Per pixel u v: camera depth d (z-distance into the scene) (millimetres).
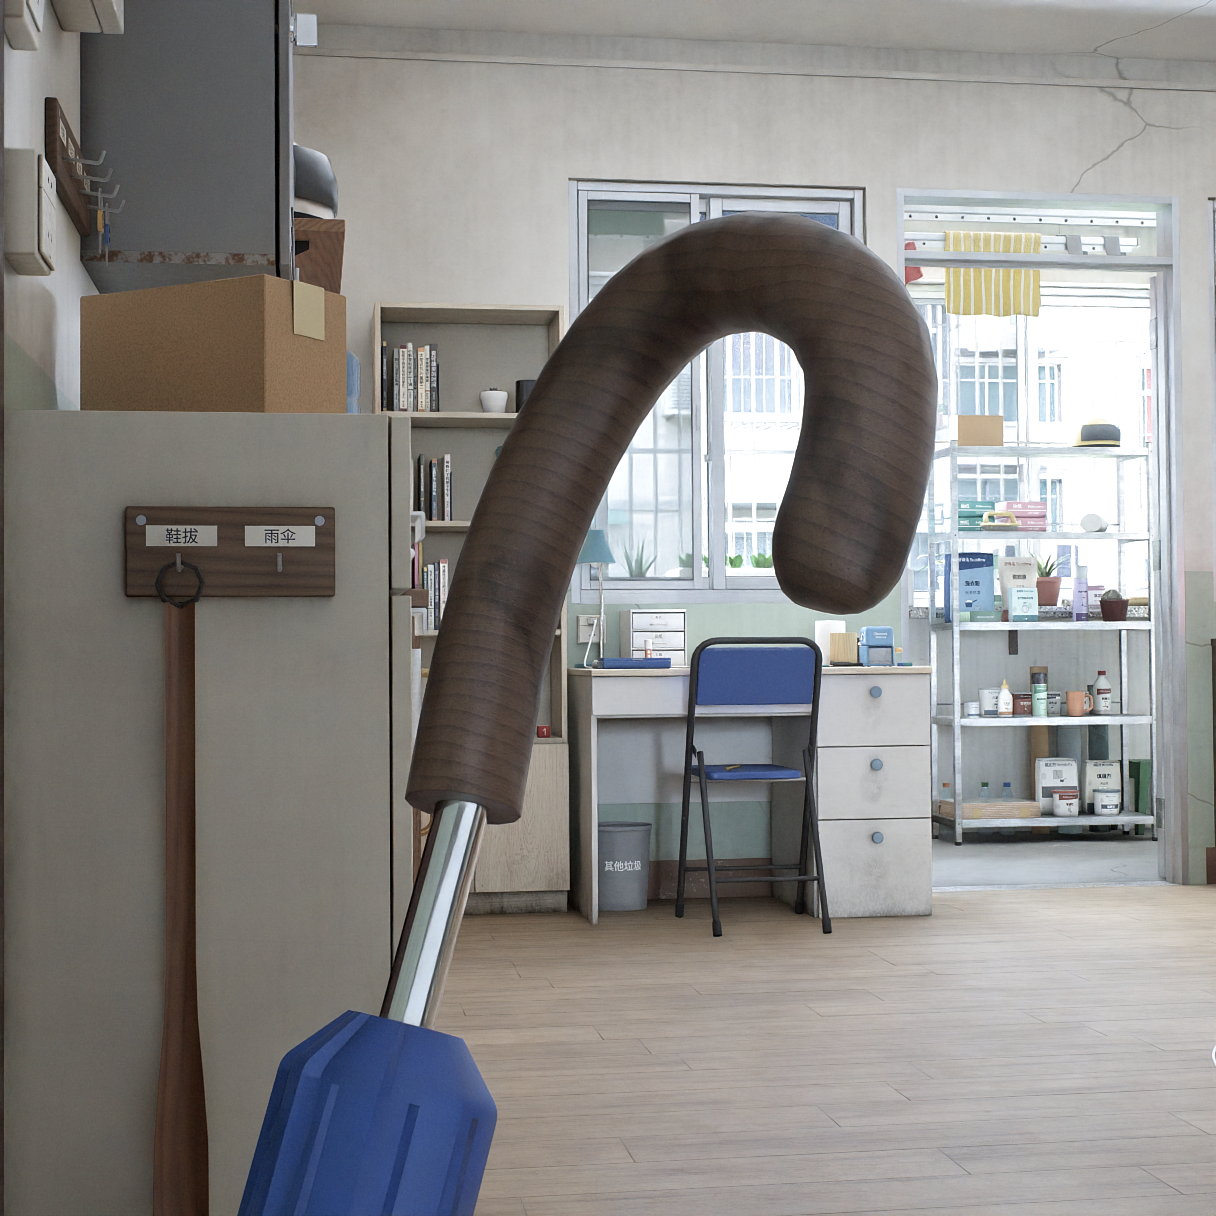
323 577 1494
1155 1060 3547
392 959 1518
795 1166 2831
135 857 1480
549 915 5596
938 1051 3641
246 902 1491
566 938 5136
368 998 1504
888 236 6121
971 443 7688
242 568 1485
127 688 1482
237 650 1495
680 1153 2909
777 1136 3008
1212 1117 3109
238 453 1499
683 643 5767
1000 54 6193
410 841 1514
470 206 5919
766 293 362
